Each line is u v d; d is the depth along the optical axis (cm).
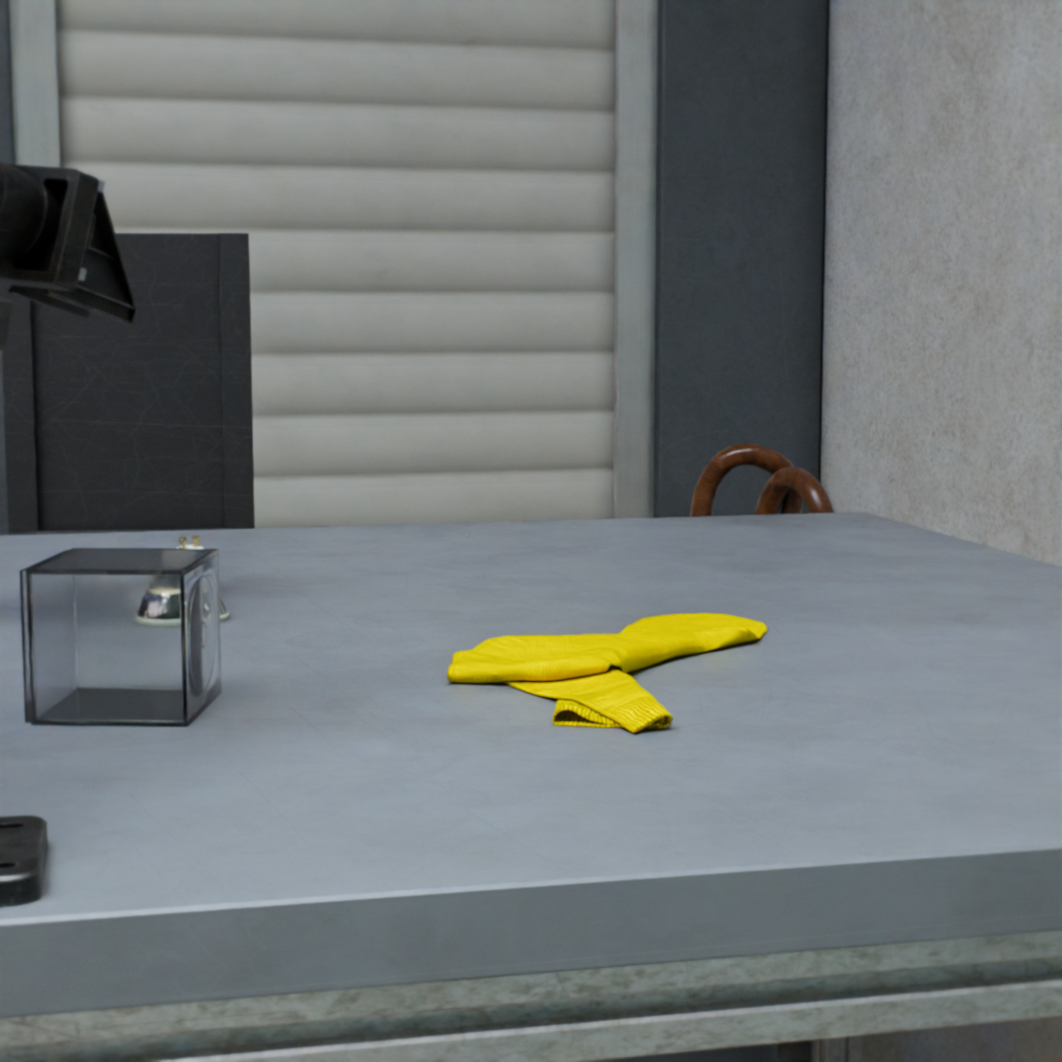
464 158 218.3
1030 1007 68.3
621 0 218.1
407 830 68.4
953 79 192.9
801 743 82.1
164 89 208.3
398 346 219.1
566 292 224.3
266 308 214.3
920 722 86.2
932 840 67.1
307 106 213.4
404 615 116.5
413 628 111.7
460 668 94.8
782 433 228.1
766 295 225.3
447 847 66.3
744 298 224.6
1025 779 75.8
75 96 206.4
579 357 225.7
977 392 190.1
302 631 110.7
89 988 59.3
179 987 59.9
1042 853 66.5
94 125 206.6
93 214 110.6
